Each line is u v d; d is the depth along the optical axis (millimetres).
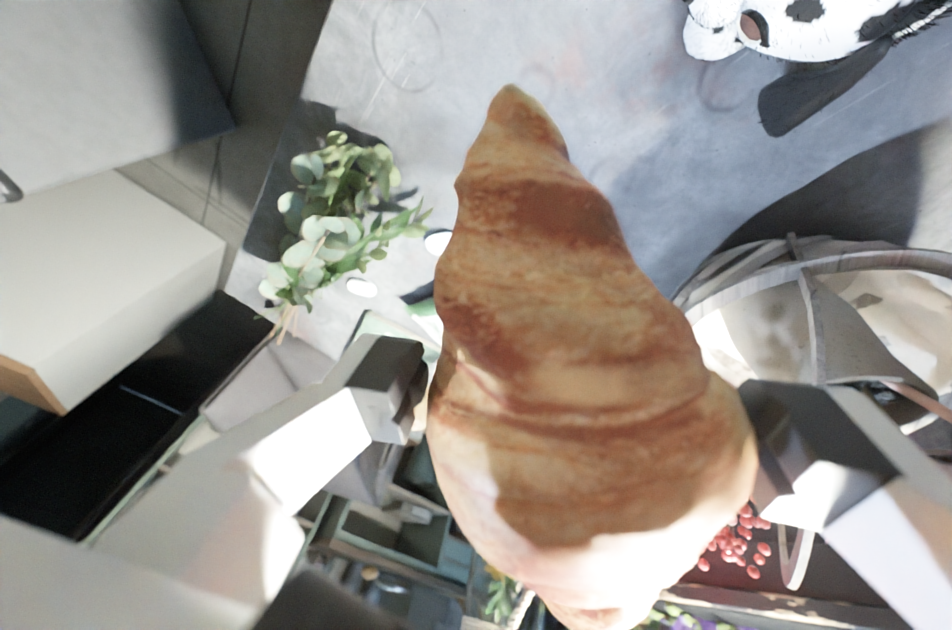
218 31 903
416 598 2159
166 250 1340
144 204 1372
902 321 306
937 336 282
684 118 289
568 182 51
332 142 346
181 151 1217
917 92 245
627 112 295
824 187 301
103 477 3297
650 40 259
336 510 1680
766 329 301
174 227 1405
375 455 1086
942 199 287
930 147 265
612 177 337
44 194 1173
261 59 928
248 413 1160
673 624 719
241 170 1215
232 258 1598
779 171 300
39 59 641
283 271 418
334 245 314
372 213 439
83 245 1173
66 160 700
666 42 258
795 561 213
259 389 1185
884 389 253
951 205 289
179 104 900
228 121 1048
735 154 299
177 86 888
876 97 252
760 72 257
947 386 285
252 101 1020
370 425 63
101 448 3377
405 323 594
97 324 1094
